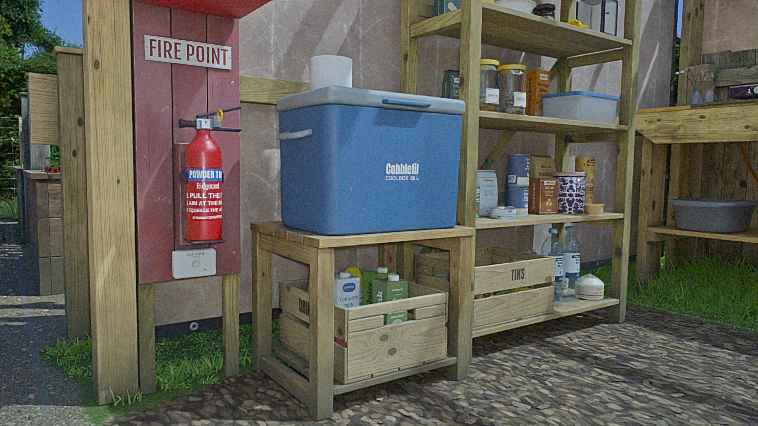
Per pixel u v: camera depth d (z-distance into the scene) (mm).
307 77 1720
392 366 1411
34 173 2396
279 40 1654
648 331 2044
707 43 2969
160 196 1390
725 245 2900
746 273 2579
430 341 1481
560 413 1347
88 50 1277
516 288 1878
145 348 1412
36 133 1732
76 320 1770
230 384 1497
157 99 1368
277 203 1691
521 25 1791
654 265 2685
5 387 1455
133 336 1382
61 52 1691
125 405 1357
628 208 2115
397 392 1459
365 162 1315
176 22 1381
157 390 1450
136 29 1329
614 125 2025
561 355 1769
